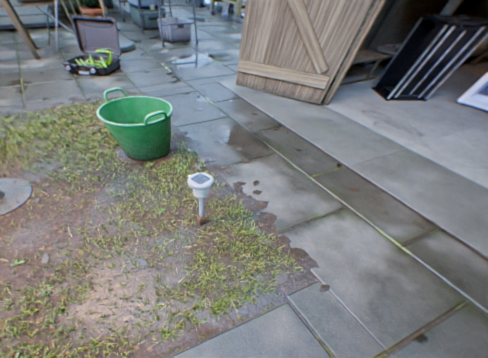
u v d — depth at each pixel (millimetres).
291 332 740
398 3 1968
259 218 1047
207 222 1031
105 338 720
